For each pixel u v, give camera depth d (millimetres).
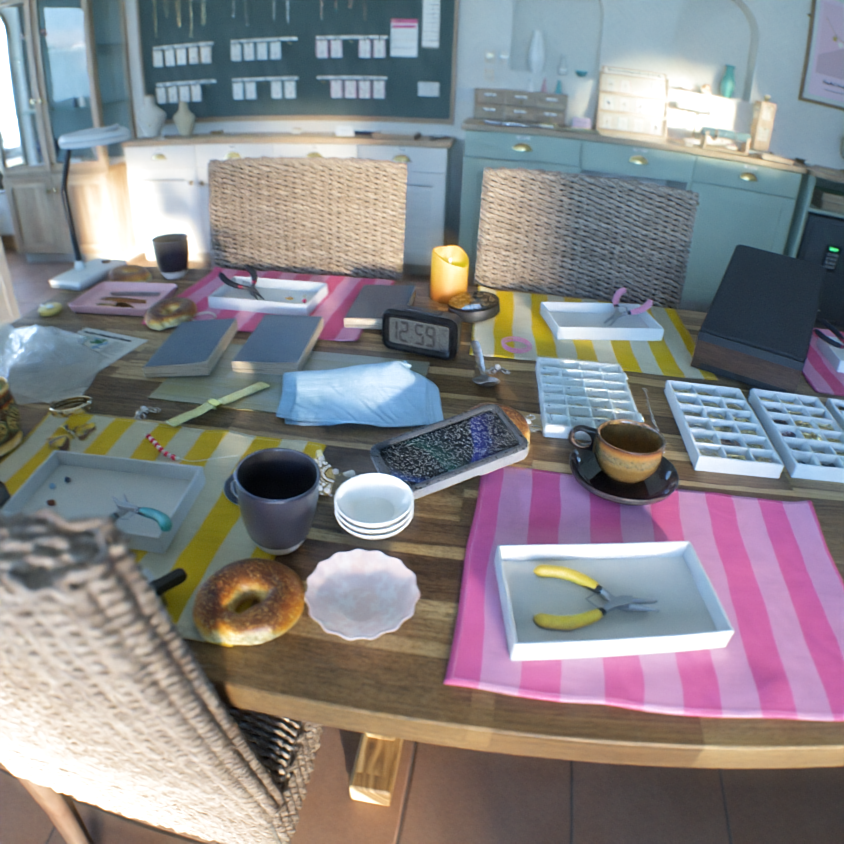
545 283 1300
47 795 755
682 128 3054
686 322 1176
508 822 1012
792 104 2838
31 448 747
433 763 1120
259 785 548
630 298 1276
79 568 279
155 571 581
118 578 298
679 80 3027
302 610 539
